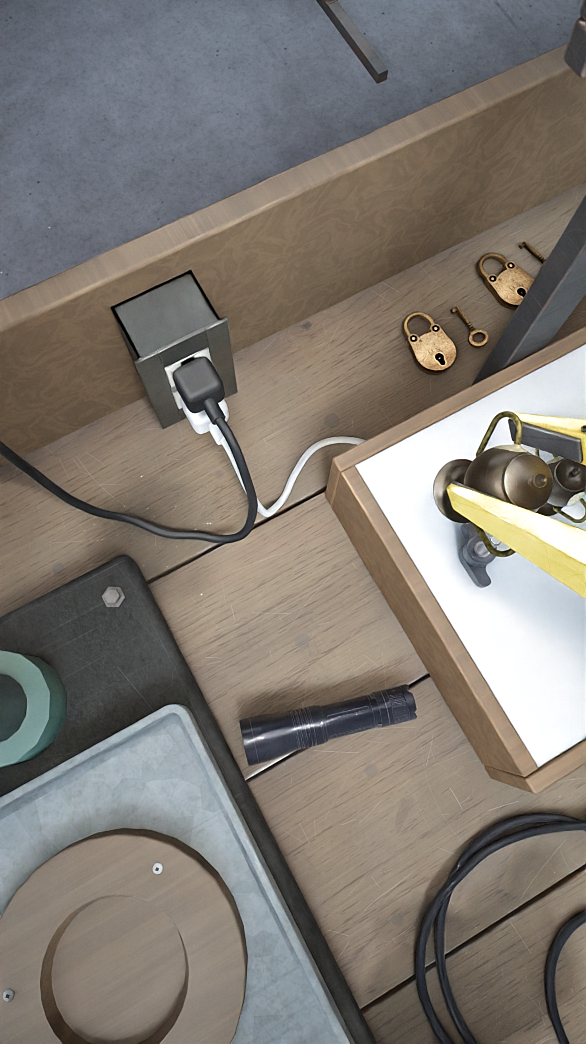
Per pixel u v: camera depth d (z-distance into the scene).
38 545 0.577
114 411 0.606
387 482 0.496
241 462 0.490
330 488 0.551
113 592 0.531
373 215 0.538
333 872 0.512
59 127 1.741
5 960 0.447
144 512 0.584
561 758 0.444
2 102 1.761
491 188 0.592
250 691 0.546
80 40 1.815
